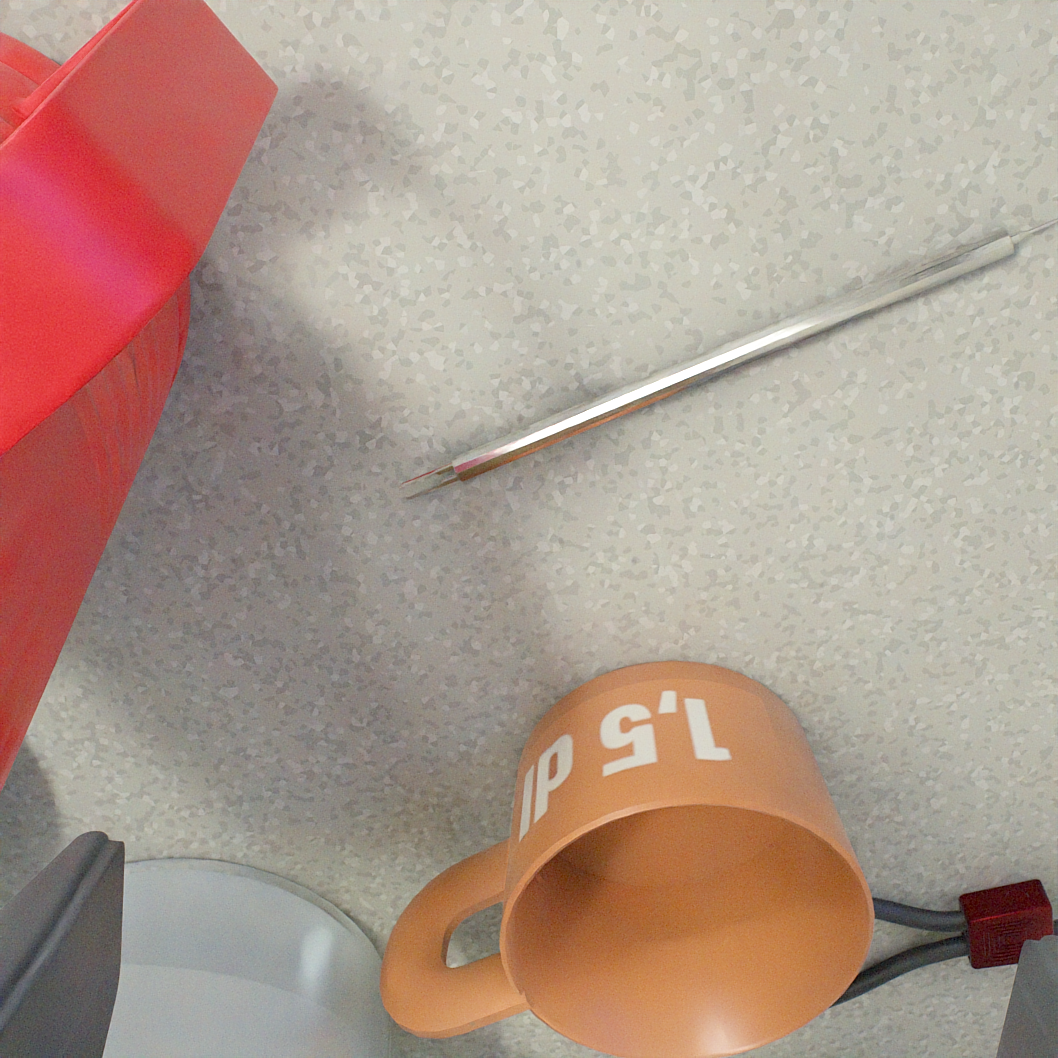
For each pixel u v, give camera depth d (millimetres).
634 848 330
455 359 269
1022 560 296
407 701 311
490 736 317
